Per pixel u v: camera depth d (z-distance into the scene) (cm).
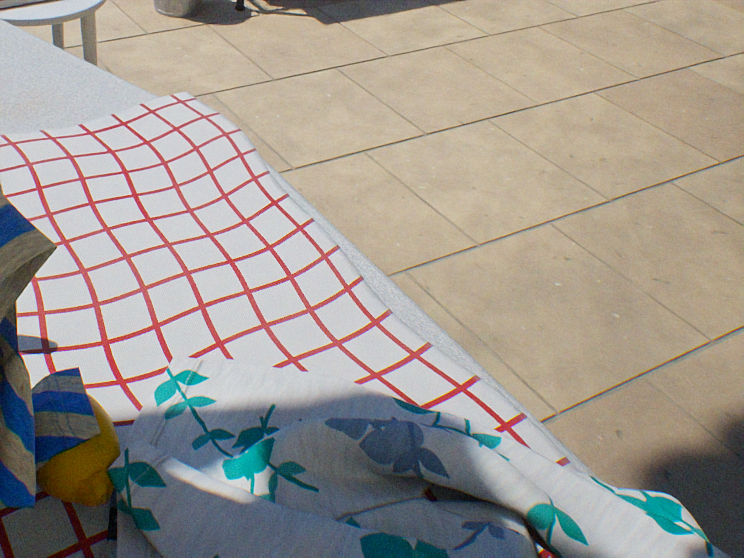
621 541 45.4
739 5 360.6
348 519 45.5
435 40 315.2
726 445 165.2
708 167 250.5
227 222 70.0
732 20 346.3
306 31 315.9
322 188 230.9
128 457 46.7
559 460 51.7
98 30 307.5
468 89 283.6
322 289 63.7
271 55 297.5
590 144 257.6
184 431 51.6
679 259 212.7
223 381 55.0
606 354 183.7
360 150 248.1
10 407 40.4
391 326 60.7
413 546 42.2
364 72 290.2
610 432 165.9
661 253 214.4
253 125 256.9
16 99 85.4
